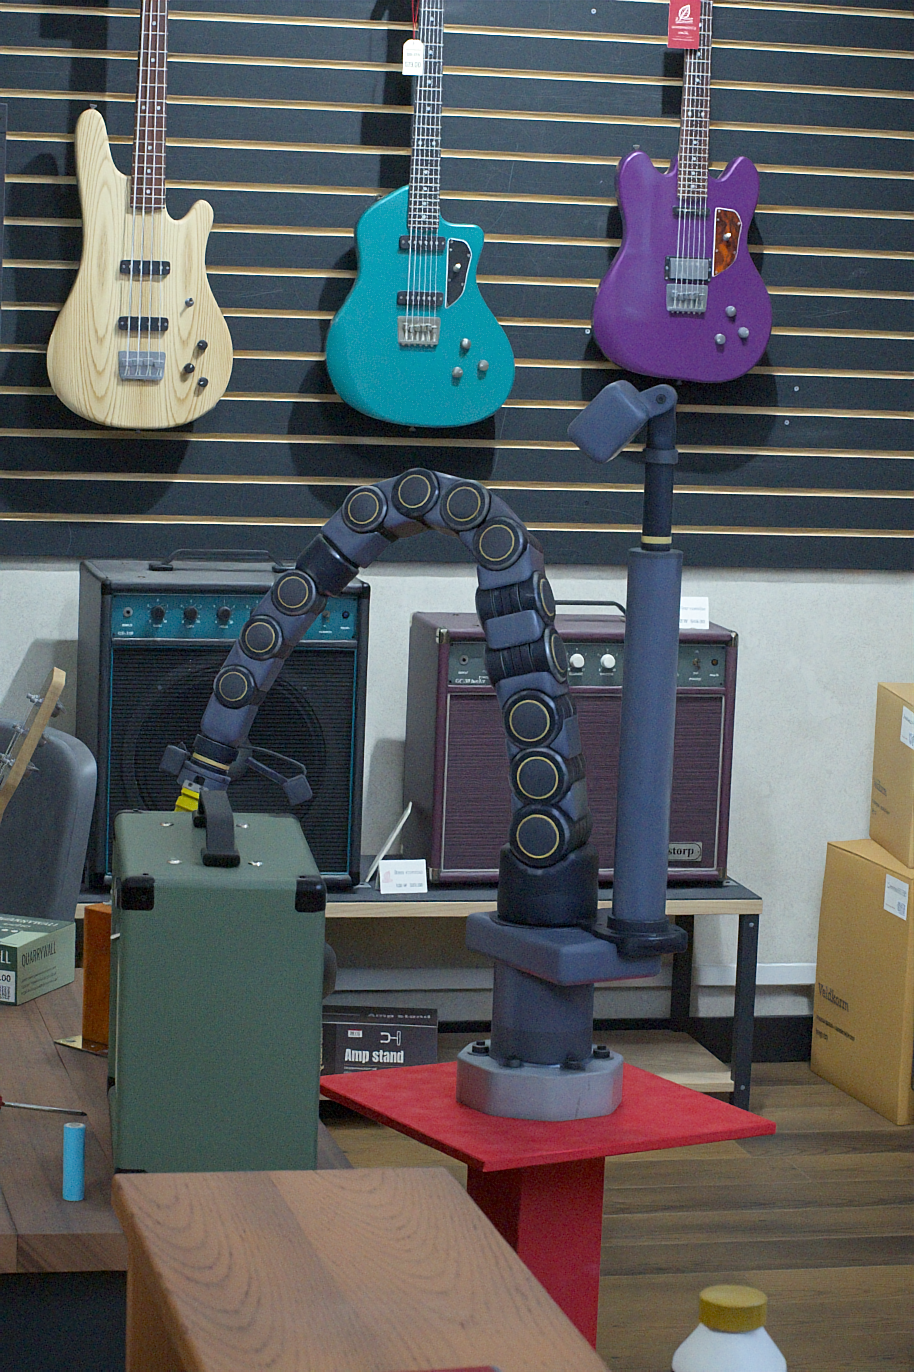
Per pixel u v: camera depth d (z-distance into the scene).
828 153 6.459
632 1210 5.629
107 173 6.030
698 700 6.164
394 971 6.460
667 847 3.307
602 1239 5.459
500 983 3.373
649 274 6.282
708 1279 5.268
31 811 5.127
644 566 3.258
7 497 6.188
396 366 6.195
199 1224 1.793
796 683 6.606
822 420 6.527
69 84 6.113
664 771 3.287
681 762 6.172
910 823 6.263
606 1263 5.331
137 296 6.071
